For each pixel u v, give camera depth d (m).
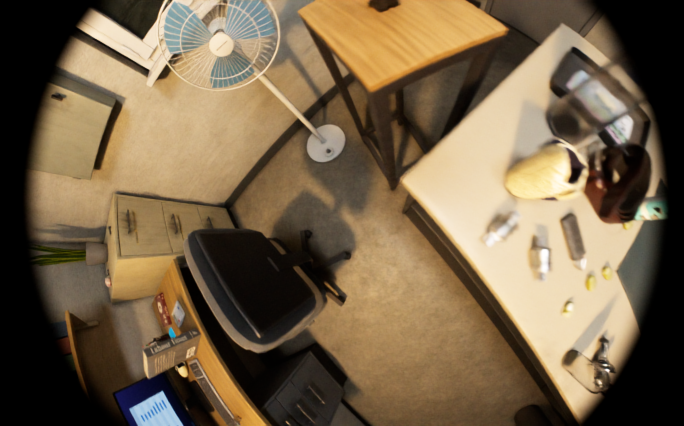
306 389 0.777
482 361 0.816
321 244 1.262
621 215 0.108
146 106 0.538
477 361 0.827
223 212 1.450
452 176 0.234
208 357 0.584
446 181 0.236
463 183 0.228
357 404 1.012
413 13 0.246
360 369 1.058
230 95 0.839
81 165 0.374
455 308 0.944
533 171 0.144
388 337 1.042
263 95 0.989
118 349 0.464
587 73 0.150
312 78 1.115
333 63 0.548
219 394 0.550
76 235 0.514
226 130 0.999
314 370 0.934
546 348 0.149
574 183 0.109
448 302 0.964
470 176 0.226
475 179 0.223
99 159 0.479
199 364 0.595
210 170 1.134
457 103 0.453
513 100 0.210
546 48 0.185
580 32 0.486
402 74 0.249
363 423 0.936
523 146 0.202
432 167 0.244
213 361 0.571
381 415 0.941
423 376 0.921
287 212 1.376
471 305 0.914
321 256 1.251
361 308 1.124
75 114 0.264
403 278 1.072
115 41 0.272
